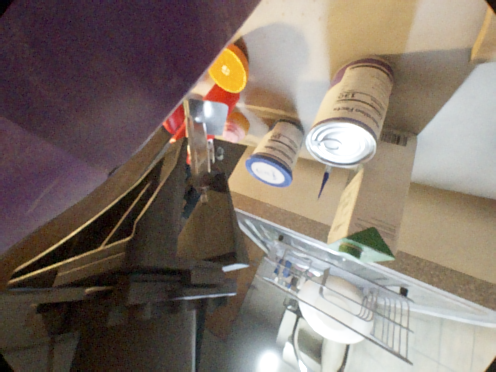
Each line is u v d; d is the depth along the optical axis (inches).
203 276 3.70
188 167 94.22
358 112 7.28
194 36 2.27
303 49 9.55
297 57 10.01
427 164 12.12
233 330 91.52
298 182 17.66
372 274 17.13
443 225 13.18
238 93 13.87
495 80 7.56
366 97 7.57
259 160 12.75
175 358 3.45
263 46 10.32
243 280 101.81
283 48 9.94
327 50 9.11
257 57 11.02
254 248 108.55
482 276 11.52
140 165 79.55
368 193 9.52
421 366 18.23
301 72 10.61
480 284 11.38
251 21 9.53
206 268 3.88
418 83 8.67
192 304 3.89
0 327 56.20
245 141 19.63
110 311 2.58
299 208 16.45
